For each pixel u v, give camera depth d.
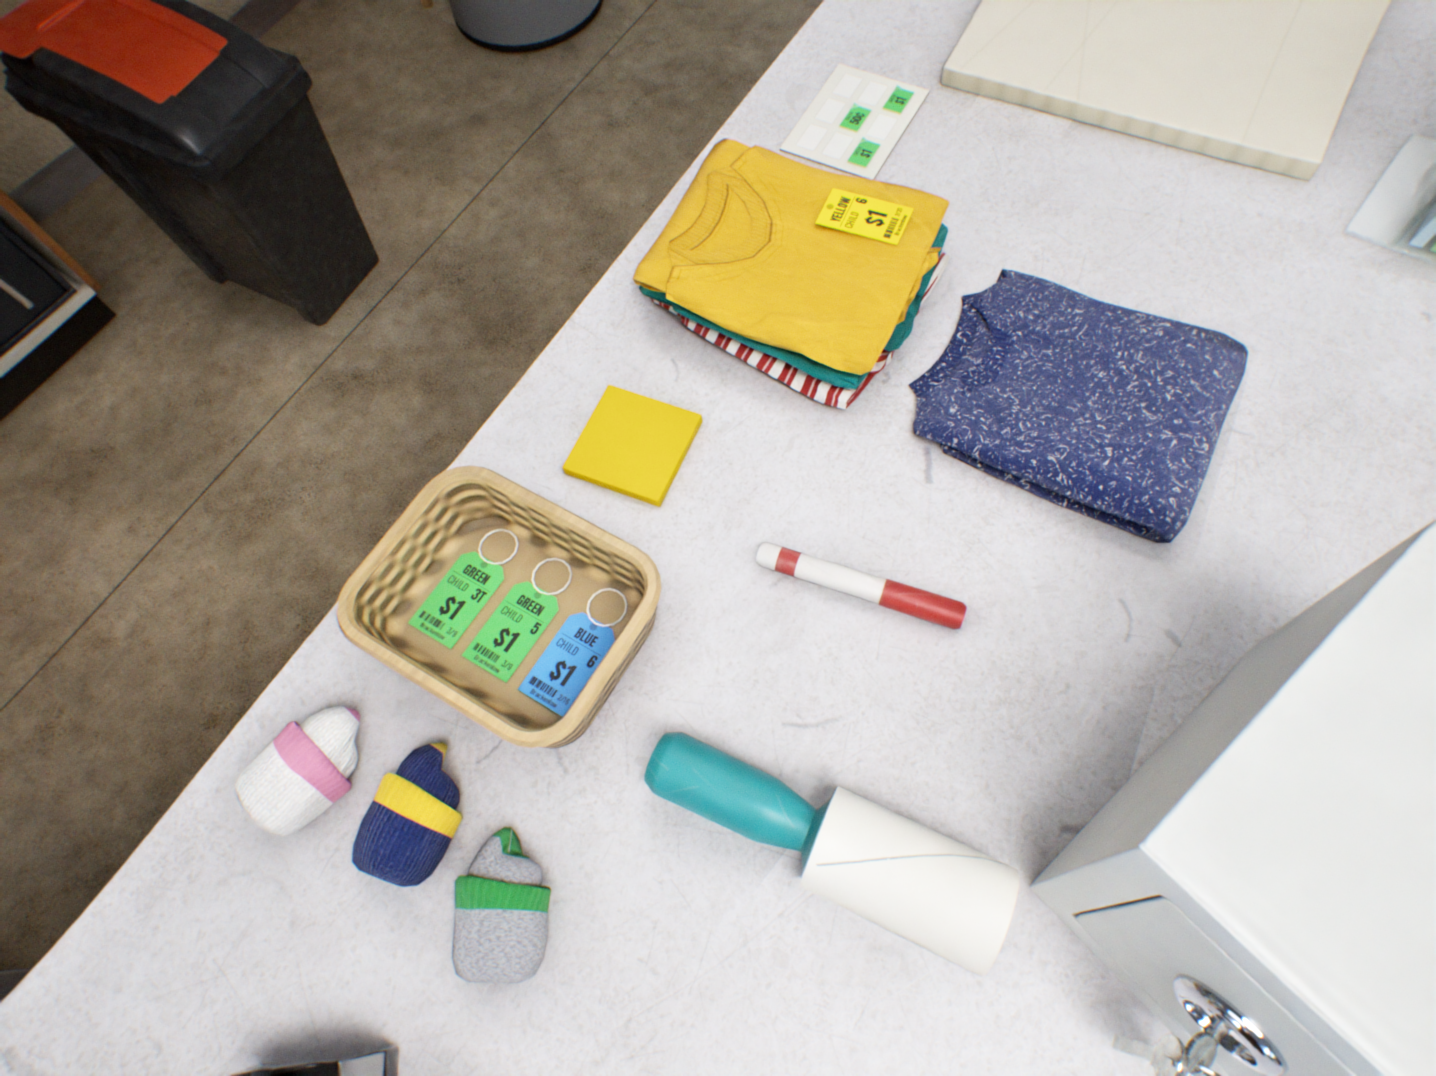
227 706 1.475
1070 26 0.754
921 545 0.578
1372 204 0.670
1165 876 0.331
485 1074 0.466
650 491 0.600
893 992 0.469
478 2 2.055
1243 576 0.553
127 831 1.397
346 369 1.763
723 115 1.996
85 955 0.507
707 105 2.013
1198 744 0.407
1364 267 0.646
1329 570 0.550
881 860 0.446
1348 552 0.554
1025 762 0.514
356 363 1.768
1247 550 0.560
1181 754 0.423
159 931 0.509
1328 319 0.630
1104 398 0.585
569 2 2.088
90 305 1.814
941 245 0.654
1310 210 0.673
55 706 1.498
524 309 1.797
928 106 0.751
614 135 1.994
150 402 1.763
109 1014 0.493
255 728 0.558
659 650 0.559
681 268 0.630
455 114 2.063
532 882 0.477
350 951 0.497
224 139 1.414
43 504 1.677
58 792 1.433
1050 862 0.490
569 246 1.862
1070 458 0.565
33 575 1.611
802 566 0.559
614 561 0.550
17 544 1.642
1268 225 0.670
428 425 1.691
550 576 0.581
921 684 0.538
